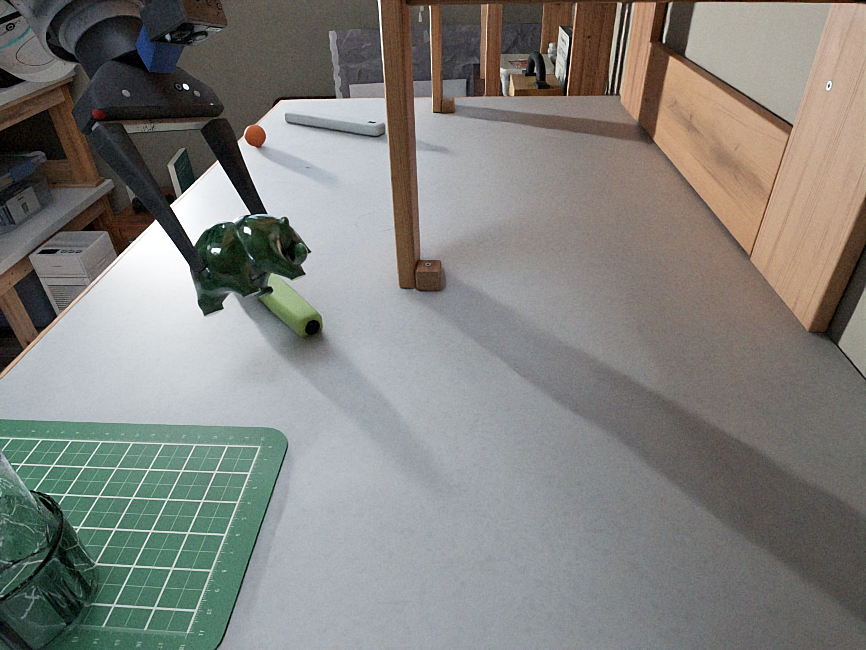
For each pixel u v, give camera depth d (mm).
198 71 2255
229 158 487
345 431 442
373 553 356
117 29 418
